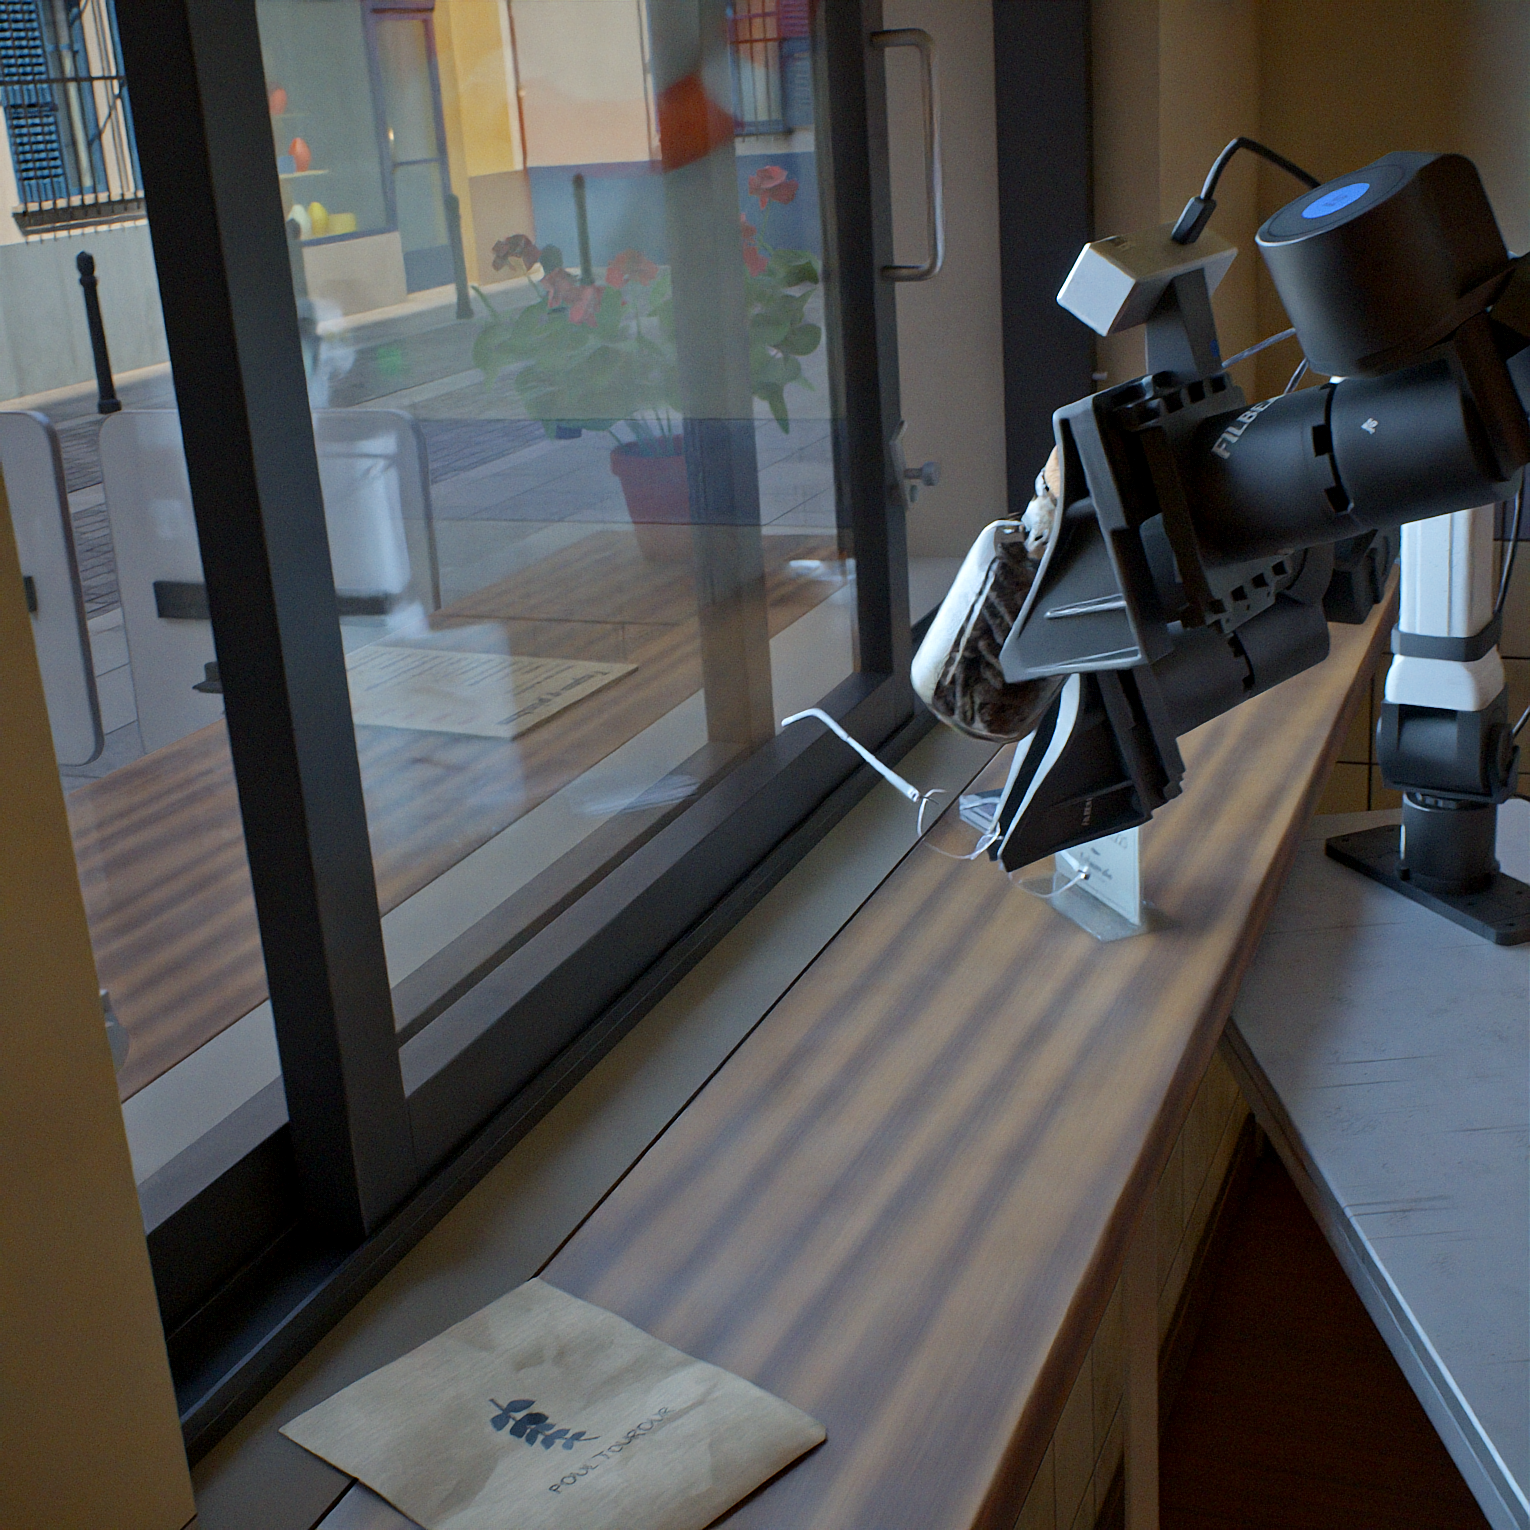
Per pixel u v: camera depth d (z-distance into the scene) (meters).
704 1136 1.043
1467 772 1.362
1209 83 2.189
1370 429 0.721
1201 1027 1.124
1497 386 0.711
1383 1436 2.335
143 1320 0.680
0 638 0.600
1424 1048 1.224
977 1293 0.894
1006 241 2.042
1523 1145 1.111
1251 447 0.751
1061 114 1.983
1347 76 2.430
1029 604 0.814
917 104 2.062
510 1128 1.040
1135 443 0.777
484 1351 0.872
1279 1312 2.575
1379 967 1.333
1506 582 1.365
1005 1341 0.860
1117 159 2.006
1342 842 1.515
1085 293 0.748
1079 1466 2.019
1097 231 2.035
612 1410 0.829
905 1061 1.106
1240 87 2.355
